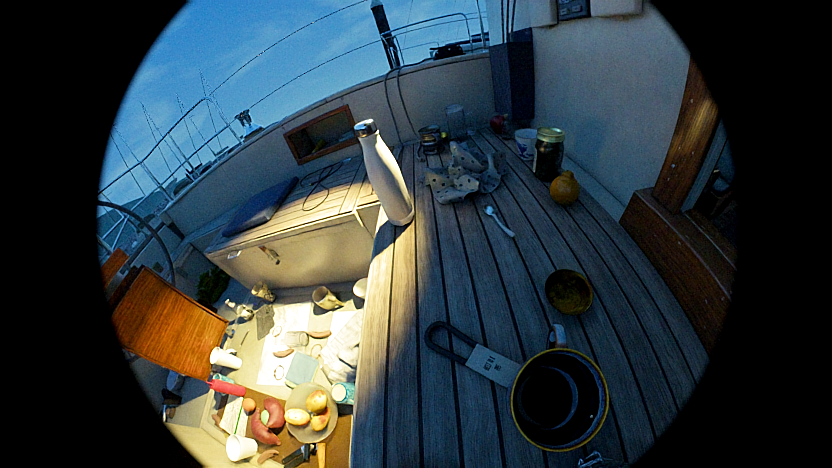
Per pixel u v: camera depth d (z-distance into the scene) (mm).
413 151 822
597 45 258
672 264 188
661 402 102
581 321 229
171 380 561
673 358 127
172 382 558
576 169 485
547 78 497
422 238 440
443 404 207
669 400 97
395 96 814
